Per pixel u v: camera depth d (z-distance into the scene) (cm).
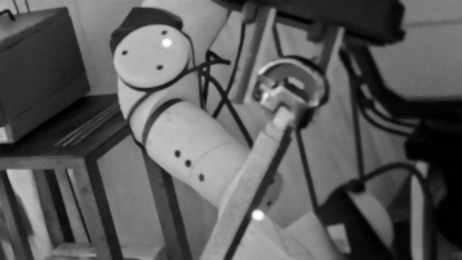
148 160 256.4
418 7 91.9
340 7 54.3
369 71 101.8
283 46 254.3
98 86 295.6
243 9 57.3
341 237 76.8
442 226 108.2
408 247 188.6
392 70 98.5
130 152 299.3
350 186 83.2
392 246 191.0
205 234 295.5
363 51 100.6
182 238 263.7
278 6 55.1
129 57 94.1
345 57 105.8
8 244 350.9
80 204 319.9
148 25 97.3
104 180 310.3
